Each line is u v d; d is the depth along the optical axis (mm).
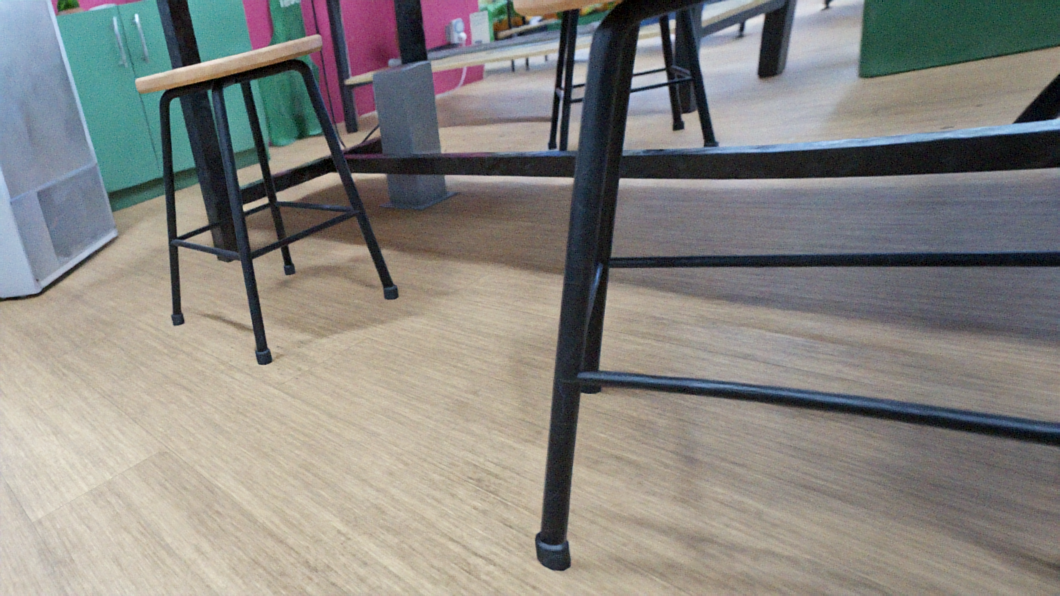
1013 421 421
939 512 584
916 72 1772
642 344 847
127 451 873
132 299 1470
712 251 1057
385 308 1119
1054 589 538
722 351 801
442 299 1103
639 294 973
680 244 1105
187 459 823
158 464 828
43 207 1816
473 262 1227
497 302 1048
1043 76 1534
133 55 2453
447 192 1706
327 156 1716
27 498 825
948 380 719
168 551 677
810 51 2321
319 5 3320
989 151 849
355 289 1229
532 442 713
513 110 2636
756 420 684
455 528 621
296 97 3228
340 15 2910
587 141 473
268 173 1283
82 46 2350
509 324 971
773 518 578
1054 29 1690
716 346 813
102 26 2378
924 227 1016
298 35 3116
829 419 677
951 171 866
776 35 2084
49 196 1824
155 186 2619
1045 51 1688
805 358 767
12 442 970
